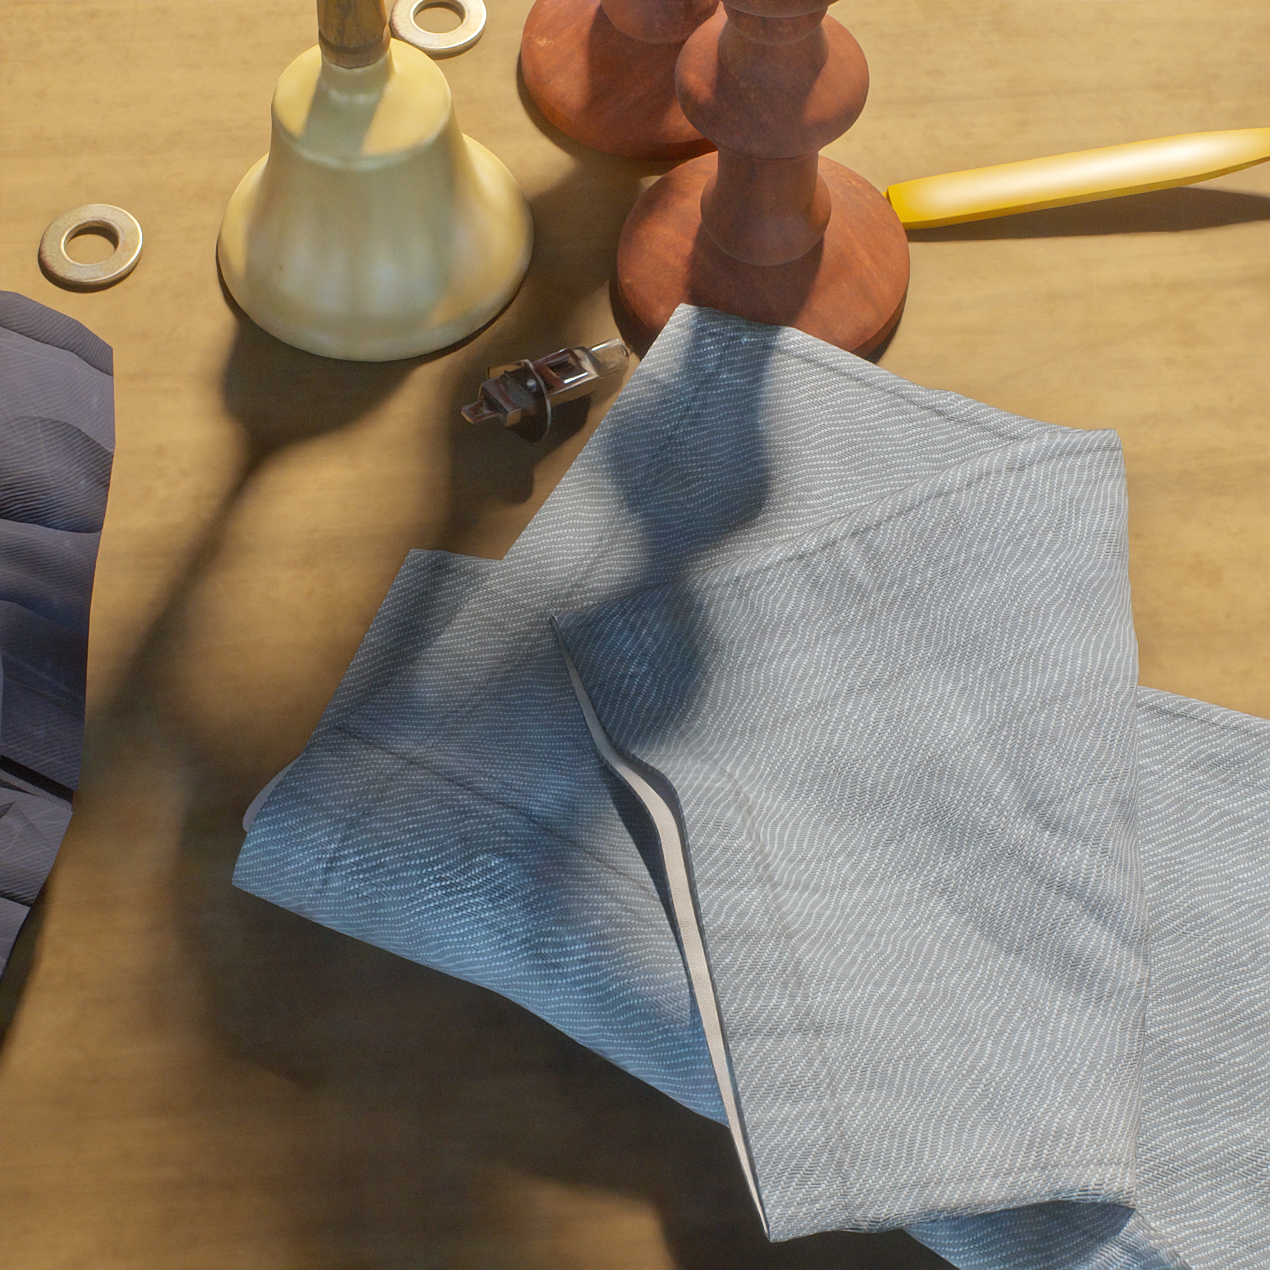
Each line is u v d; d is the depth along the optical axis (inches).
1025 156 26.51
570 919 20.28
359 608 23.37
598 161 26.43
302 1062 20.92
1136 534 23.89
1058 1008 20.32
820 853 21.51
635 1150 20.53
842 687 22.40
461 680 22.41
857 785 21.87
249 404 24.65
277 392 24.74
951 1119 19.70
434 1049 21.00
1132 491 24.17
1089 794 21.27
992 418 24.36
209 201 26.08
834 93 22.67
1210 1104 20.64
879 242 25.17
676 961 20.24
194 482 24.14
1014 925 20.91
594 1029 20.30
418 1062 20.93
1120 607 22.54
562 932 20.25
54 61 27.15
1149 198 26.20
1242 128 26.75
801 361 24.43
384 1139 20.57
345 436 24.45
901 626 22.60
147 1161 20.45
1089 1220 19.55
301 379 24.83
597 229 25.92
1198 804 22.14
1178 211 26.11
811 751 22.09
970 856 21.33
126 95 26.89
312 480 24.16
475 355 25.01
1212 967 21.28
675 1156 20.51
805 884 21.16
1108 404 24.73
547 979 20.27
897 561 22.89
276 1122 20.64
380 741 21.41
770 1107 19.53
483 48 27.31
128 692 22.86
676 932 20.46
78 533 22.64
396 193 23.99
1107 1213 19.48
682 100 22.93
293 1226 20.16
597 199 26.14
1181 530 23.92
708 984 20.10
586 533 23.60
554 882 20.42
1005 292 25.50
